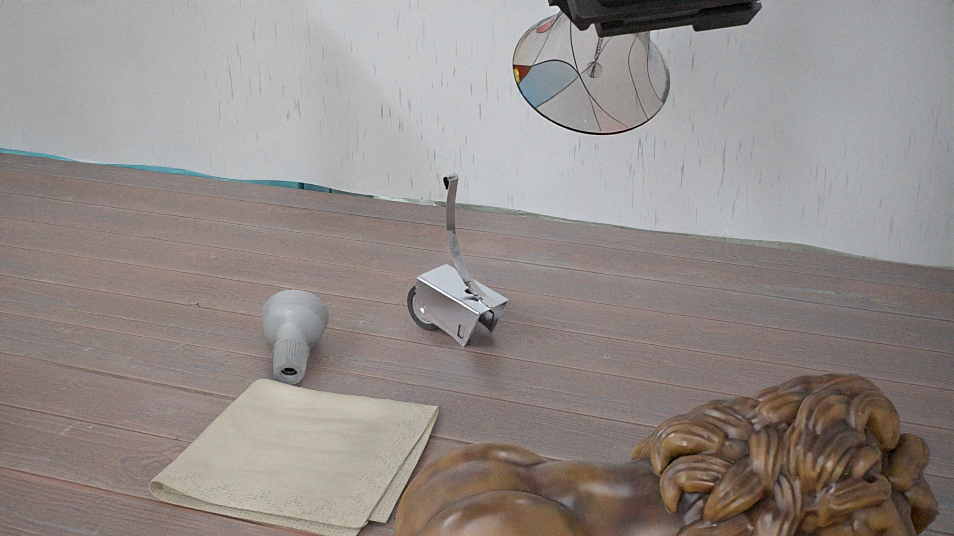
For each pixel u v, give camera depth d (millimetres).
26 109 1039
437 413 614
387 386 651
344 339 705
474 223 893
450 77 899
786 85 820
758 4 584
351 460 571
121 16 973
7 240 852
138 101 999
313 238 861
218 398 636
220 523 529
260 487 549
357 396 625
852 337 714
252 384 632
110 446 590
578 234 874
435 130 919
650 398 641
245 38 941
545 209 911
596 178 884
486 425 612
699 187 862
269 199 941
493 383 655
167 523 529
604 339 708
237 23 937
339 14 903
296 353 648
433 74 902
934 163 797
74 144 1027
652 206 876
